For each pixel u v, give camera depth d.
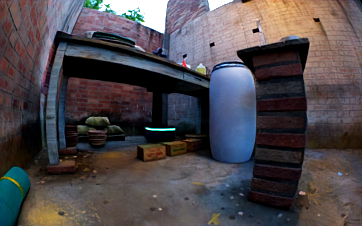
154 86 1.835
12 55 0.227
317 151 0.920
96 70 1.264
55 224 0.201
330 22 0.545
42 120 1.002
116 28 2.437
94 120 1.879
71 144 1.232
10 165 0.248
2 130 0.219
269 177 0.421
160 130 2.036
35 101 0.754
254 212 0.384
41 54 0.685
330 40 0.679
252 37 1.740
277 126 0.417
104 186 0.599
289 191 0.339
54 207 0.283
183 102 3.011
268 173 0.424
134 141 2.155
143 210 0.449
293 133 0.365
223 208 0.457
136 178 0.767
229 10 1.998
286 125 0.389
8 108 0.288
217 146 1.139
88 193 0.489
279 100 0.409
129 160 1.127
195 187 0.677
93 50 0.767
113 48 0.861
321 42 0.827
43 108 1.028
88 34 0.950
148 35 3.075
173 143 1.414
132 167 0.958
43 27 0.508
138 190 0.618
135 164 1.034
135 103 2.894
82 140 1.836
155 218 0.404
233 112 1.040
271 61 0.424
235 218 0.376
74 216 0.294
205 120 2.534
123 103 2.693
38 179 0.410
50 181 0.456
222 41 2.208
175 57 3.264
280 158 0.396
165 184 0.713
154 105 2.352
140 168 0.952
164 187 0.675
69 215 0.286
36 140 0.775
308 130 1.151
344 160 0.424
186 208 0.479
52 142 0.574
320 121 1.006
